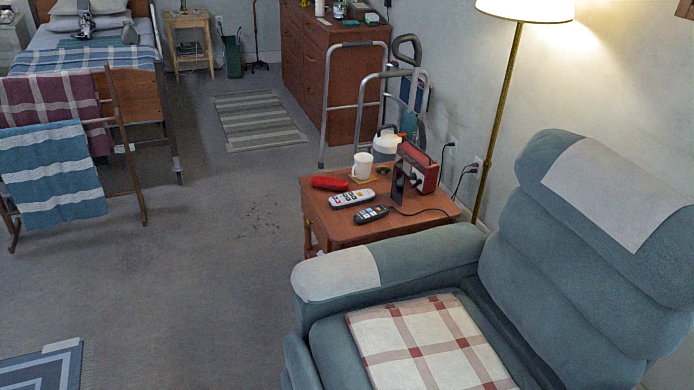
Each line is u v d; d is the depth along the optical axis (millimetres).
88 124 2311
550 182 1320
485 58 2293
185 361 1908
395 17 3081
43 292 2182
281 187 3002
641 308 1110
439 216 1799
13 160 2154
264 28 4759
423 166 1860
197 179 3042
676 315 1073
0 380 1789
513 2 1553
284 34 3845
